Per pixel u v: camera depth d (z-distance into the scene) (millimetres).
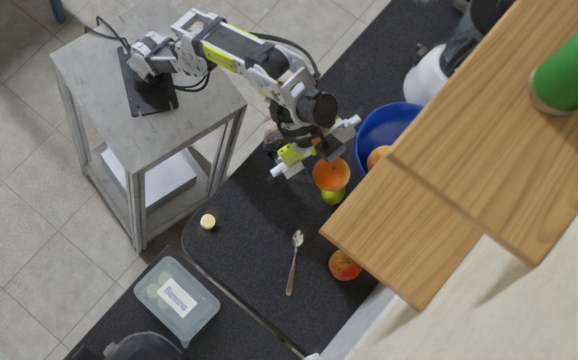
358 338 1286
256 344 1564
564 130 764
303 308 1585
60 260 2566
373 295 1527
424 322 973
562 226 733
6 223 2608
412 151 758
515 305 696
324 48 2800
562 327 559
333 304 1587
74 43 1822
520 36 796
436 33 1778
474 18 1375
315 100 1201
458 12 1795
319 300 1590
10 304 2523
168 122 1758
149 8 1850
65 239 2589
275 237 1632
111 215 2613
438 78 1586
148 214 2456
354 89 1737
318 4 2857
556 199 742
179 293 1536
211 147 2686
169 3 1853
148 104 1761
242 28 2829
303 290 1597
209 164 2666
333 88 1738
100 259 2566
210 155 2677
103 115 1765
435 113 771
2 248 2581
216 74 1794
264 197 1660
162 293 1536
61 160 2676
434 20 1789
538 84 744
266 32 2823
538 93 748
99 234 2593
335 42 2807
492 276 848
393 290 1049
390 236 1062
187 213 2468
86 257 2569
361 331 1315
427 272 1046
